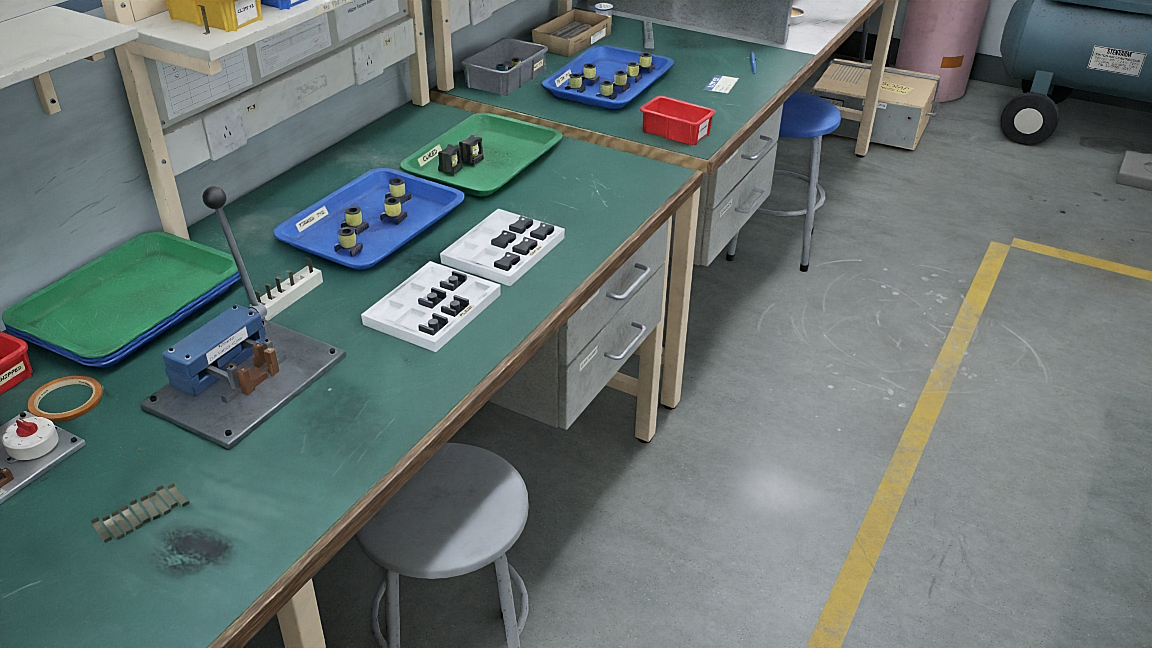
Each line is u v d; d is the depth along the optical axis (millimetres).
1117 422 2630
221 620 1188
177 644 1161
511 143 2215
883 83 3946
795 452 2523
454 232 1909
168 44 1571
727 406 2663
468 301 1679
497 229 1881
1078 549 2280
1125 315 3020
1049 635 2091
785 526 2322
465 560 1614
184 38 1572
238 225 1921
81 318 1641
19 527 1302
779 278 3165
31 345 1611
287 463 1400
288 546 1279
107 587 1226
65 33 1469
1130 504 2395
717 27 2796
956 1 4015
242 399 1491
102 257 1739
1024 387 2741
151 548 1275
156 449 1421
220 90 1843
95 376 1550
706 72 2559
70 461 1400
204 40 1567
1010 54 3870
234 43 1572
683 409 2651
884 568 2226
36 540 1285
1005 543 2290
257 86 1928
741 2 2726
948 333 2938
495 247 1829
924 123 3949
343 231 1822
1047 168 3788
